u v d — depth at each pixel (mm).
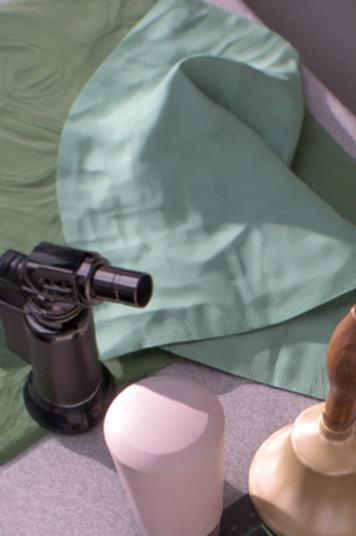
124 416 565
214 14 832
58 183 758
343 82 1011
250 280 726
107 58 808
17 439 676
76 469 671
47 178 760
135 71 804
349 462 619
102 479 669
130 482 573
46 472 669
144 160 744
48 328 605
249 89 760
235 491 671
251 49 819
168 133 737
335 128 795
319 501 637
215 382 702
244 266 730
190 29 824
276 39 823
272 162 744
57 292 573
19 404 686
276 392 702
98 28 821
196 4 835
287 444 637
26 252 734
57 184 757
